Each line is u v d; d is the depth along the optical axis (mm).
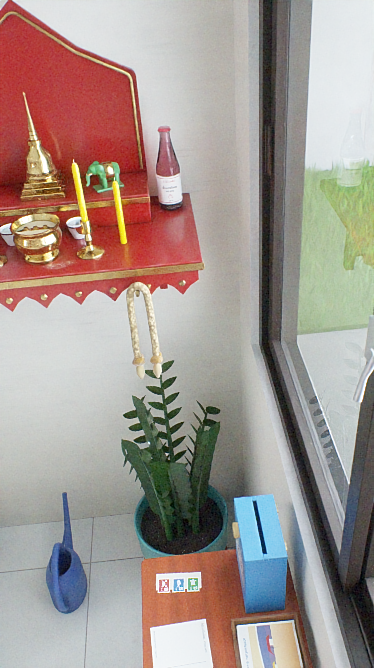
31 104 1357
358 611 959
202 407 1794
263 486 1622
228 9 1288
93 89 1349
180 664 1077
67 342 1775
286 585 1184
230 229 1597
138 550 2137
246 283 1542
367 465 794
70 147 1421
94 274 1240
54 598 1929
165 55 1332
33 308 1696
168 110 1403
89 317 1729
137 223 1403
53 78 1329
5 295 1267
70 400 1910
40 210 1361
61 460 2069
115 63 1321
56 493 2168
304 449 1187
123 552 2134
